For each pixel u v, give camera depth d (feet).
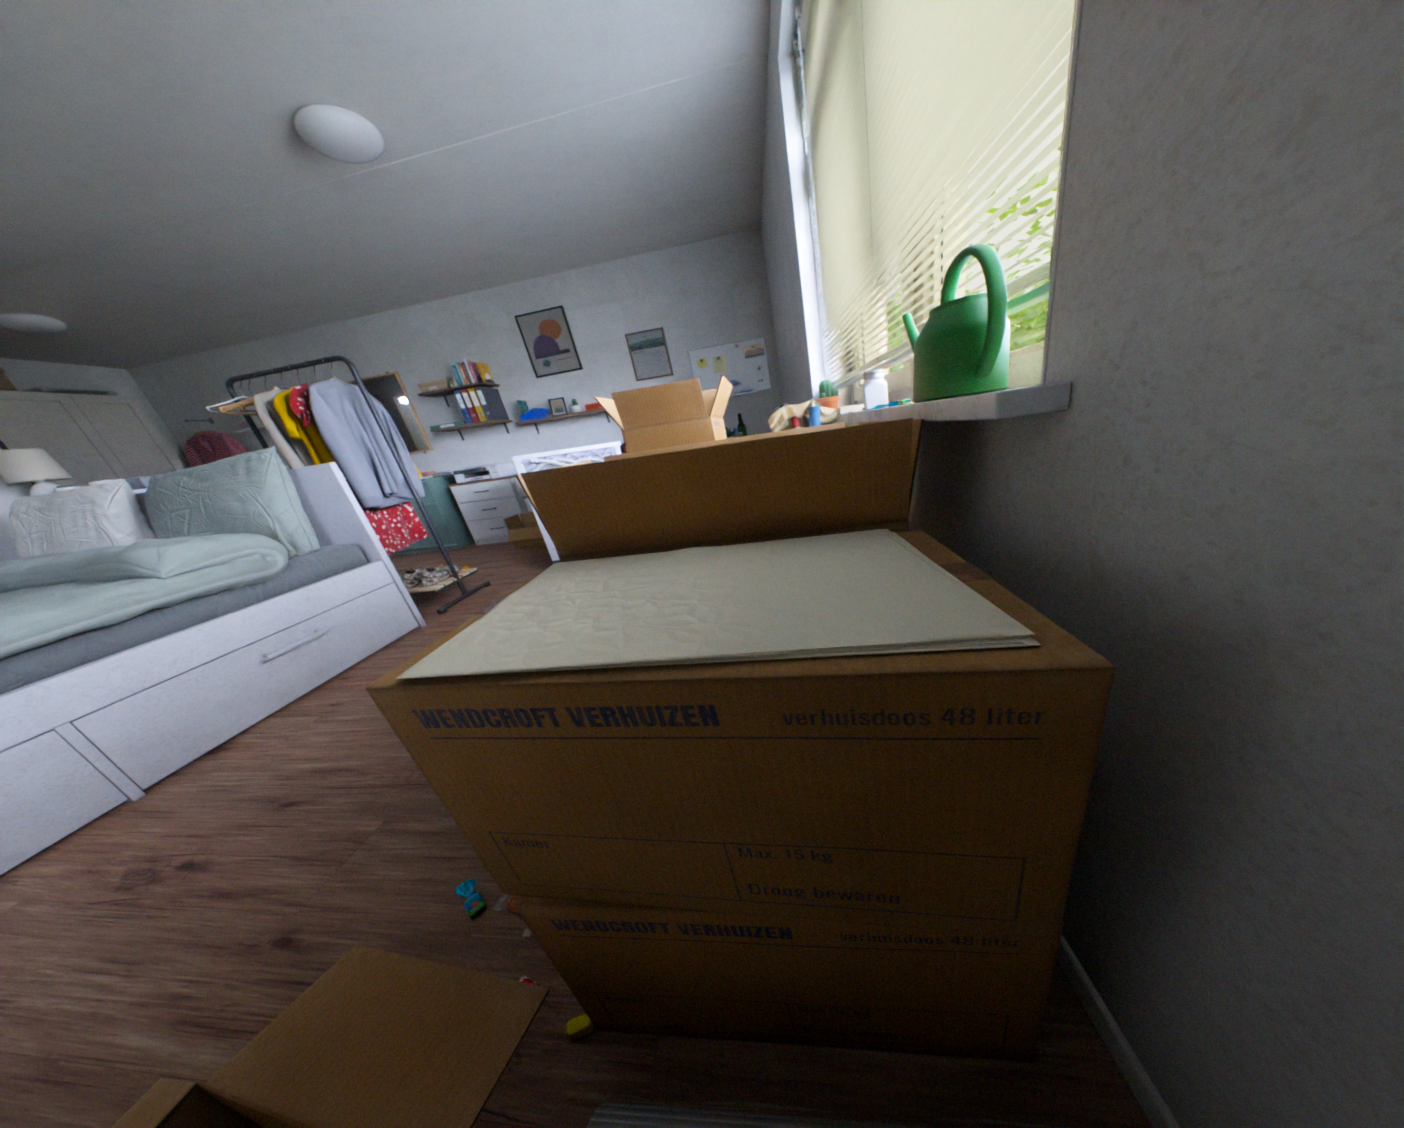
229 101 4.840
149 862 2.926
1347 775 0.736
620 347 11.217
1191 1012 1.151
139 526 5.863
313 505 5.925
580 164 6.762
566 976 1.571
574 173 6.959
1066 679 0.777
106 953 2.352
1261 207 0.728
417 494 7.042
